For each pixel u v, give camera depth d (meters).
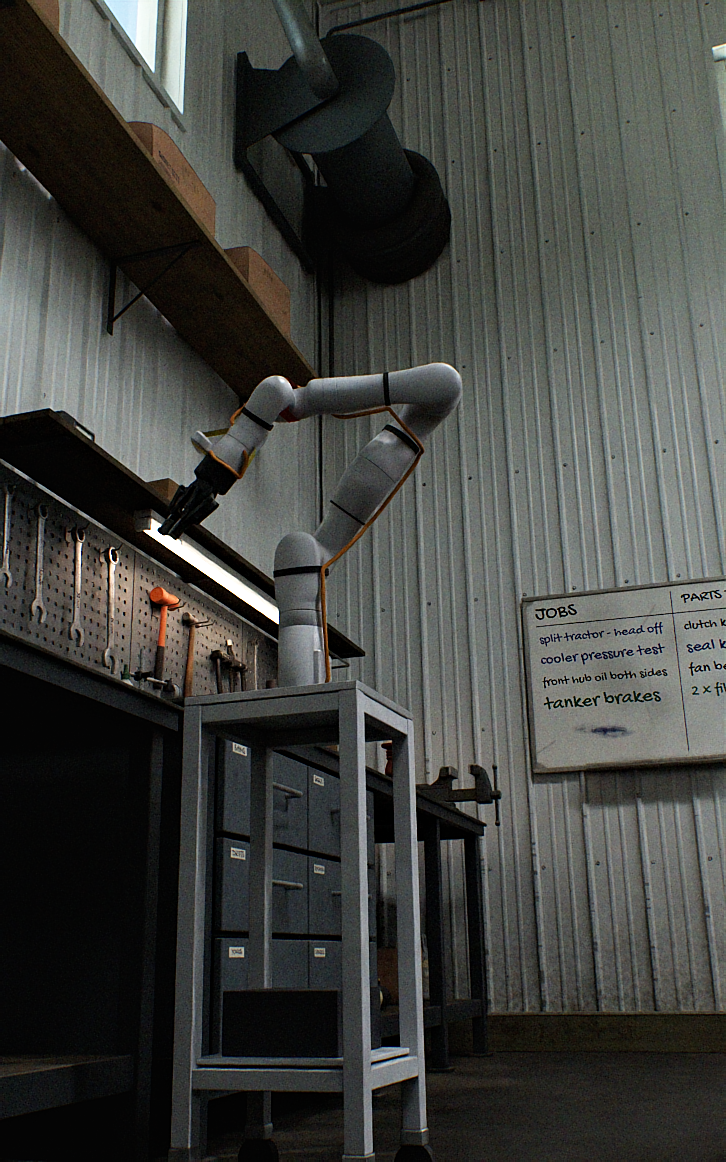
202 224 3.664
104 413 3.680
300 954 2.710
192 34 4.775
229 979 2.331
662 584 5.027
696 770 4.784
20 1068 1.839
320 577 2.188
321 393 2.184
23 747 2.589
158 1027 2.297
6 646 1.789
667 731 4.840
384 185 5.397
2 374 3.159
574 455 5.369
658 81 5.832
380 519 5.593
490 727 5.114
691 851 4.697
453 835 4.758
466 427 5.594
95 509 3.416
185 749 1.989
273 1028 1.843
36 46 2.914
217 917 2.336
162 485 3.555
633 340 5.452
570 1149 2.274
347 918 1.800
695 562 5.044
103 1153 2.339
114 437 3.729
